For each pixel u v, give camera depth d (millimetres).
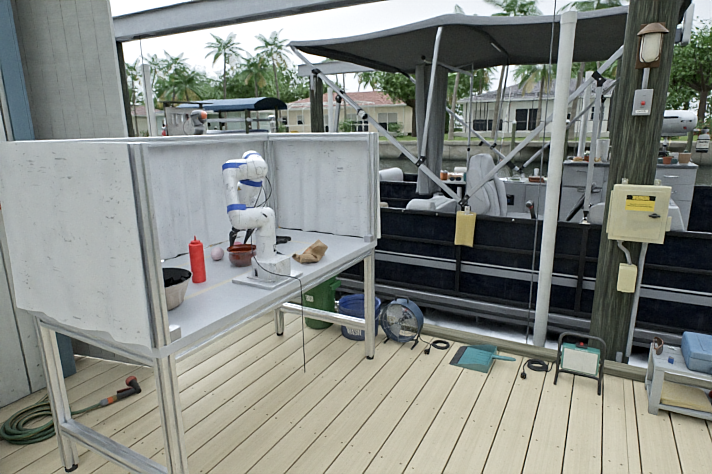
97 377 2436
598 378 2275
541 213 5000
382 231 3706
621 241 2310
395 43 4065
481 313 3382
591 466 1752
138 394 2274
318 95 7032
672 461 1772
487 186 3553
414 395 2231
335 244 2357
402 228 3612
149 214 1196
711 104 43325
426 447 1869
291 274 1840
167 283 1645
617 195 2230
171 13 3622
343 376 2410
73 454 1762
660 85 2177
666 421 2009
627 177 2306
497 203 3834
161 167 2054
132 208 1163
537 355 2543
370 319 2513
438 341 2763
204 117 6698
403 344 2768
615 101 5165
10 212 1454
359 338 2799
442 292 3535
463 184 5283
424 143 3338
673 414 2056
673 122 4491
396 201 5426
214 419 2070
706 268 2695
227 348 2736
